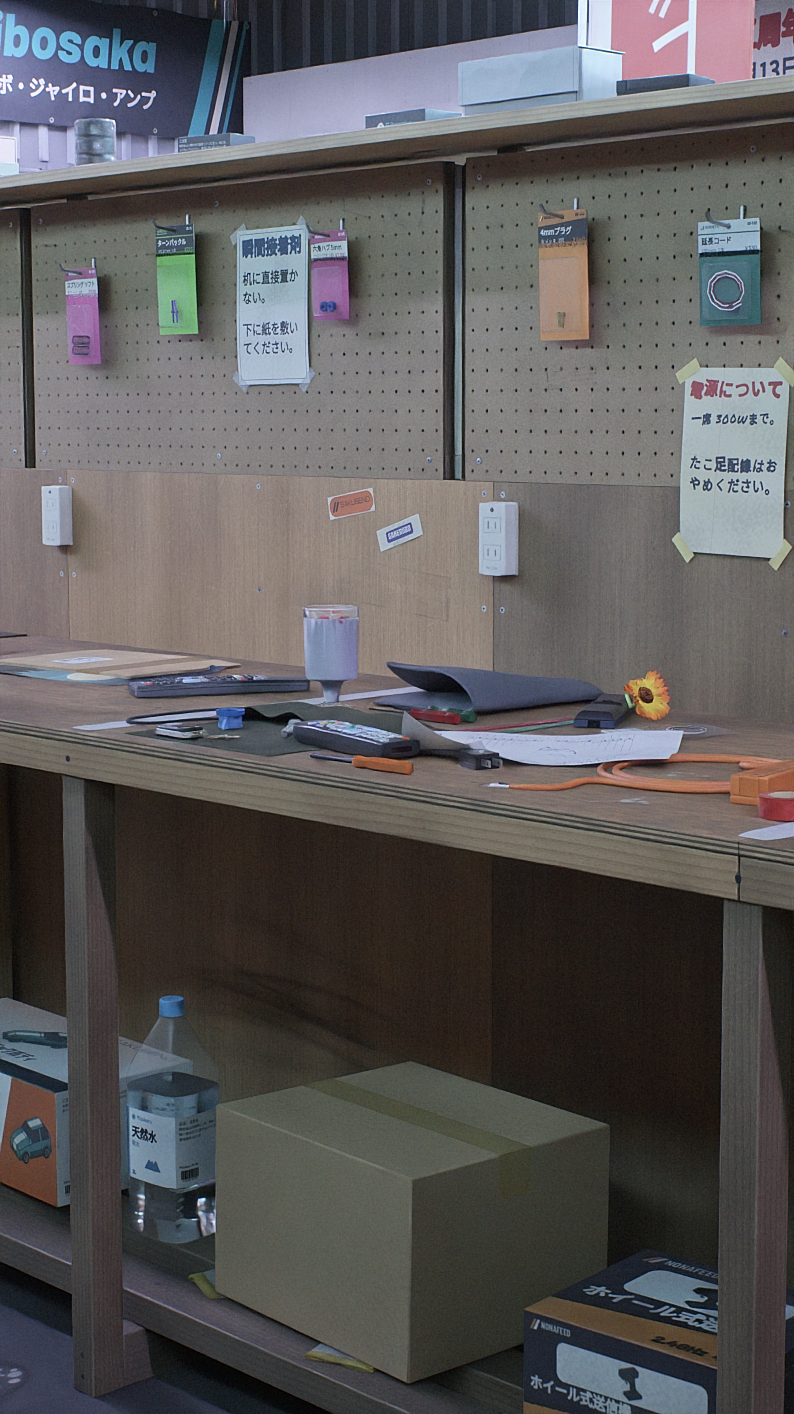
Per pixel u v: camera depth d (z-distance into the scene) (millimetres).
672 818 2005
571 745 2433
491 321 2899
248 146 3014
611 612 2795
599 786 2176
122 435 3459
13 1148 3049
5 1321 2866
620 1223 2865
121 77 10247
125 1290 2706
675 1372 2213
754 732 2540
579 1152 2568
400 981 3117
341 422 3112
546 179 2816
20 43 9875
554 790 2154
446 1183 2436
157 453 3403
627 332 2742
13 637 3659
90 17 10122
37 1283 2991
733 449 2640
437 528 2997
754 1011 1909
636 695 2639
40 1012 3361
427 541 3012
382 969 3141
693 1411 2204
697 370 2668
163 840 3467
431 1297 2437
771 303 2589
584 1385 2286
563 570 2845
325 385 3129
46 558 3624
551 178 2808
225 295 3263
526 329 2857
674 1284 2391
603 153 2746
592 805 2071
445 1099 2688
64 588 3596
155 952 3504
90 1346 2637
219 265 3267
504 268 2875
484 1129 2574
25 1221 2929
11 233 3621
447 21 10188
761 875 1885
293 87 10425
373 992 3158
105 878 2592
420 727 2333
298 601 3204
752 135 2589
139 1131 2856
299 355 3157
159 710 2735
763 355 2602
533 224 2835
